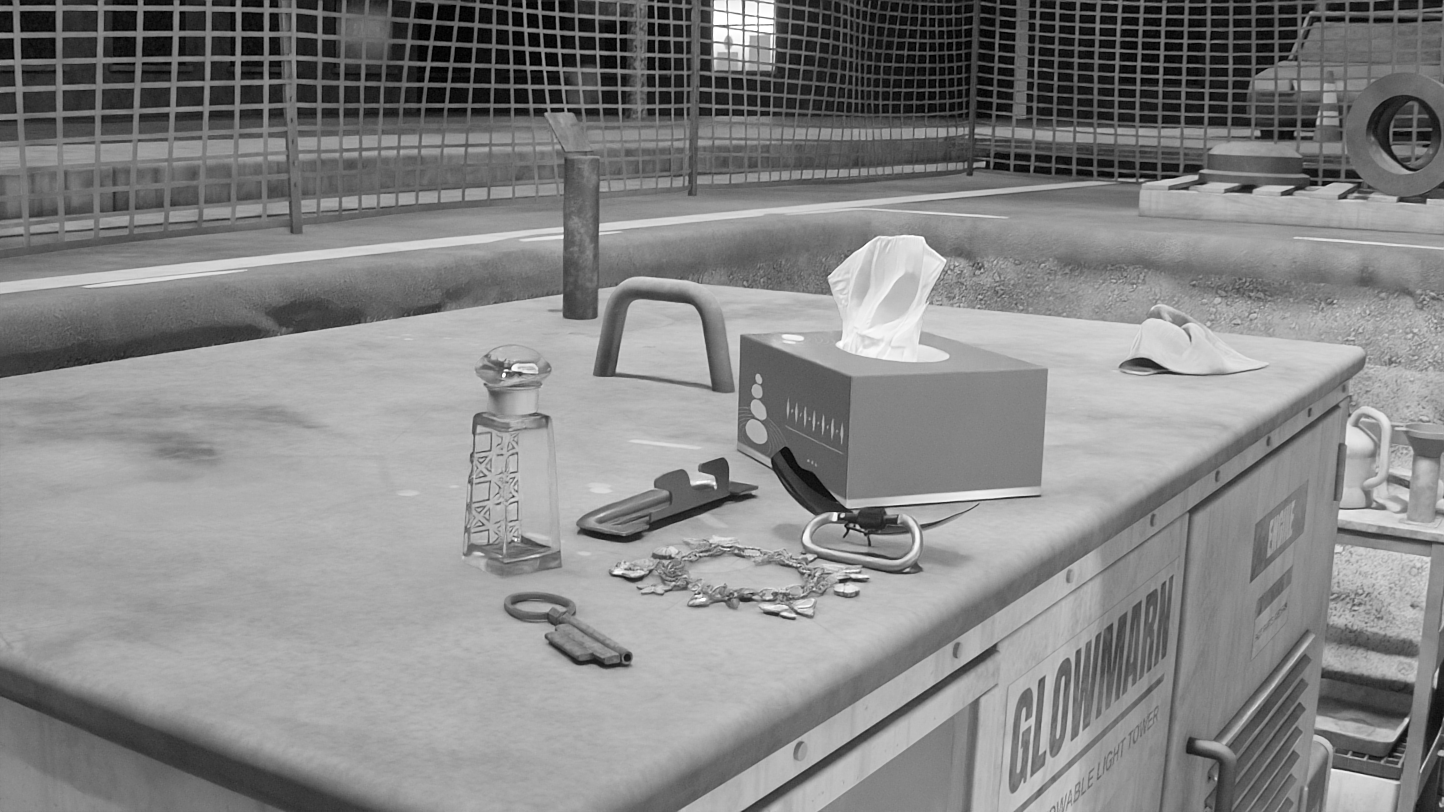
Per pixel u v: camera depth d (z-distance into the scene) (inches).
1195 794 57.79
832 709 31.39
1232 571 58.12
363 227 174.59
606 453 50.23
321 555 38.72
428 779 25.92
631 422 55.05
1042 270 192.54
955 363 44.99
